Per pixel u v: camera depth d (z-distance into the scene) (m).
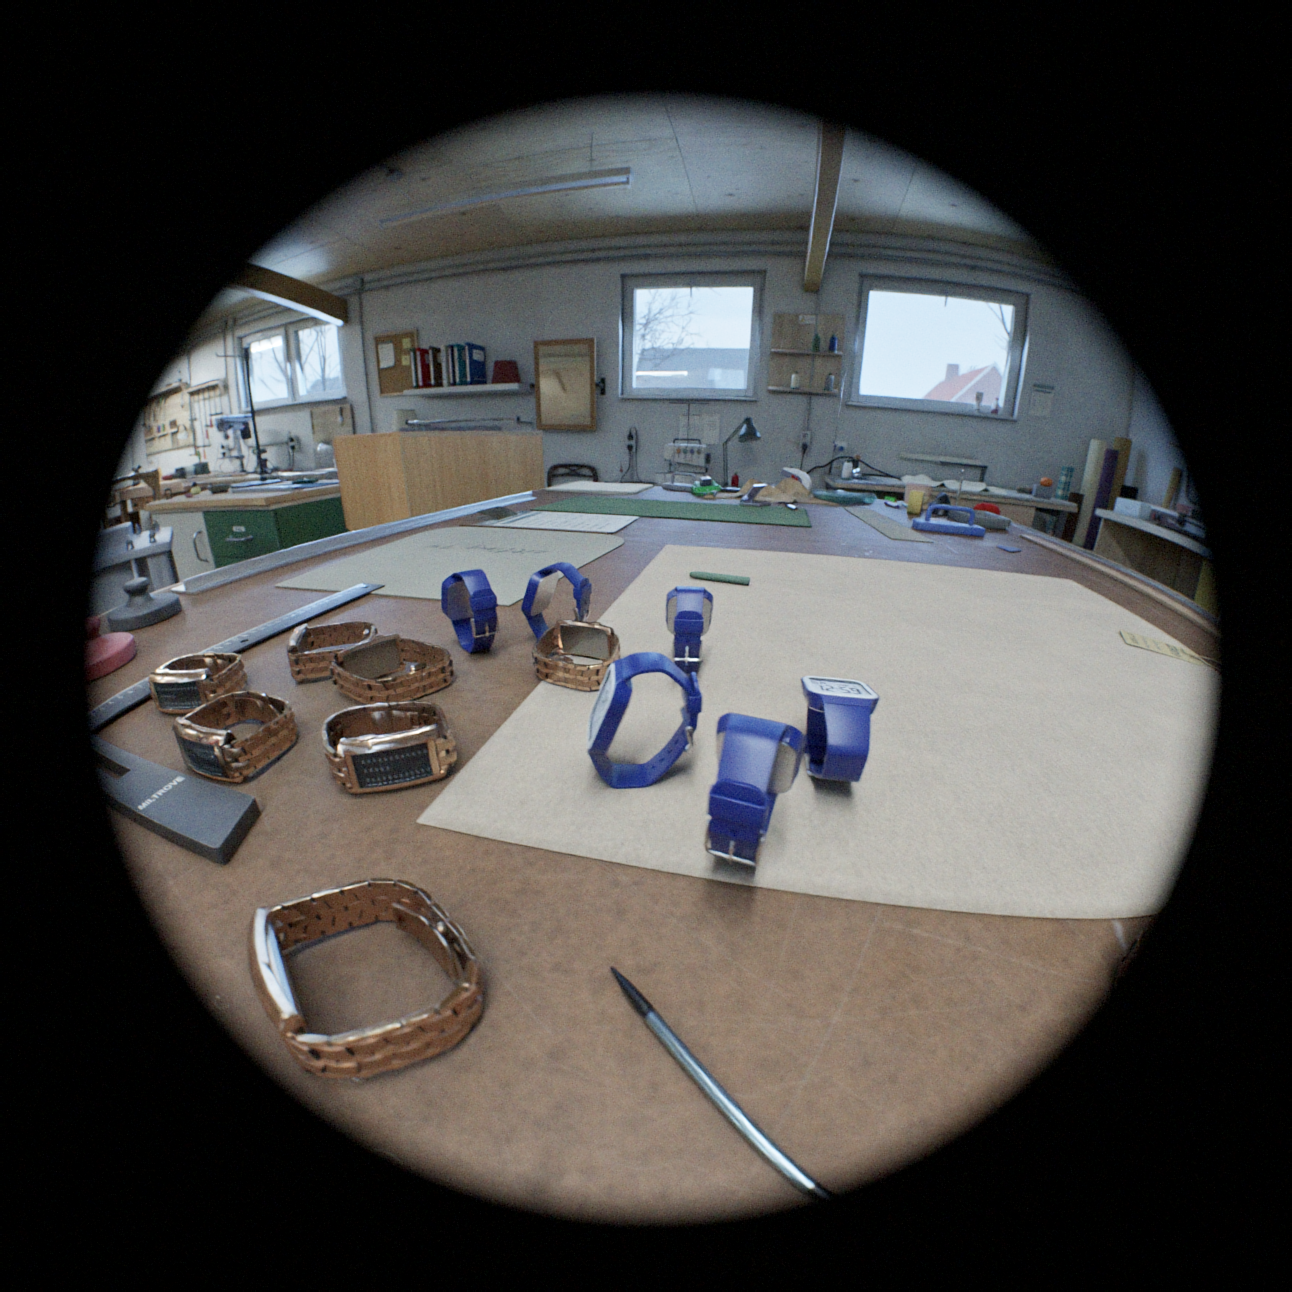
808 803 0.251
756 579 0.656
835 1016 0.152
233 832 0.204
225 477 3.989
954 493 2.627
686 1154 0.115
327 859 0.206
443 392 3.513
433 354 3.440
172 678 0.295
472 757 0.282
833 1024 0.150
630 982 0.161
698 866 0.212
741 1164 0.112
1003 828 0.232
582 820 0.236
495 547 0.799
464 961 0.156
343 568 0.668
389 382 3.825
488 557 0.733
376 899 0.175
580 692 0.355
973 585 0.669
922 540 0.979
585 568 0.694
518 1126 0.120
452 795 0.250
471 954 0.149
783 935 0.182
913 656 0.430
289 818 0.228
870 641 0.460
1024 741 0.305
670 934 0.183
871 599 0.586
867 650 0.440
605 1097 0.130
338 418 4.031
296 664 0.345
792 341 3.115
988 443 3.086
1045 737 0.309
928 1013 0.151
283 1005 0.116
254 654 0.403
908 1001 0.156
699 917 0.190
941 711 0.340
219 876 0.190
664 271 3.126
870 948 0.176
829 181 1.839
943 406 3.110
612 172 2.083
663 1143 0.118
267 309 3.760
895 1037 0.144
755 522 1.102
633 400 3.507
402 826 0.229
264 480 2.314
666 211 2.762
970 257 2.647
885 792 0.259
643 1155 0.115
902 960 0.171
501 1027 0.147
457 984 0.141
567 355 3.347
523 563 0.702
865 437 3.263
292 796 0.242
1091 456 2.766
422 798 0.248
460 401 3.780
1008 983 0.158
